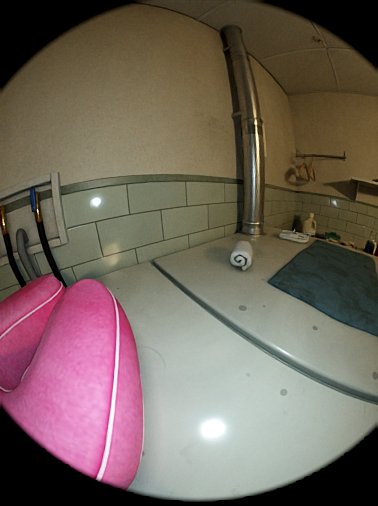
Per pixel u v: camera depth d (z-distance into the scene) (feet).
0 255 0.475
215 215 1.998
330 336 0.469
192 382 0.409
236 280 1.063
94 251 1.144
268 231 2.322
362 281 0.755
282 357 0.485
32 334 0.313
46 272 0.855
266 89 2.075
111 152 1.007
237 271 1.184
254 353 0.509
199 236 1.911
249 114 1.507
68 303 0.391
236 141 1.909
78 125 0.712
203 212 1.851
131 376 0.292
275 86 2.300
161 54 0.732
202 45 0.868
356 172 2.333
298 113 2.971
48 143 0.596
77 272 1.066
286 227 4.119
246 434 0.191
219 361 0.494
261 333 0.605
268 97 2.186
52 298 0.472
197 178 1.642
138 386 0.298
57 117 0.538
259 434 0.180
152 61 0.747
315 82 1.562
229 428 0.225
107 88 0.688
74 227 0.979
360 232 2.716
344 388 0.210
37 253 0.774
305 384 0.307
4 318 0.202
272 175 2.853
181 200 1.603
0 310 0.206
